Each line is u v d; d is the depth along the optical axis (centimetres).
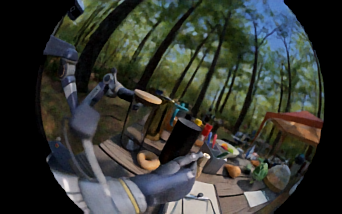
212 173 30.4
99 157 14.9
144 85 537.8
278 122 217.6
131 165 20.4
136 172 18.8
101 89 31.2
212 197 14.7
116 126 131.7
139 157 23.9
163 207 9.1
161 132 43.4
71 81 18.5
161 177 8.6
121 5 90.6
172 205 10.5
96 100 31.6
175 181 8.7
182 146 25.8
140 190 5.9
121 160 19.8
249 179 27.1
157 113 40.7
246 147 386.6
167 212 8.0
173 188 7.8
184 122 35.1
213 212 8.4
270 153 401.5
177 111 56.7
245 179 27.4
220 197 16.1
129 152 25.4
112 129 117.1
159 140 44.5
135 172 18.6
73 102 20.9
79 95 115.4
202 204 11.8
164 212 8.1
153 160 25.3
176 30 501.1
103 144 20.5
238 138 239.0
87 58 110.6
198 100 694.1
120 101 256.3
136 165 21.5
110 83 32.9
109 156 18.7
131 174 17.0
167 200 6.8
